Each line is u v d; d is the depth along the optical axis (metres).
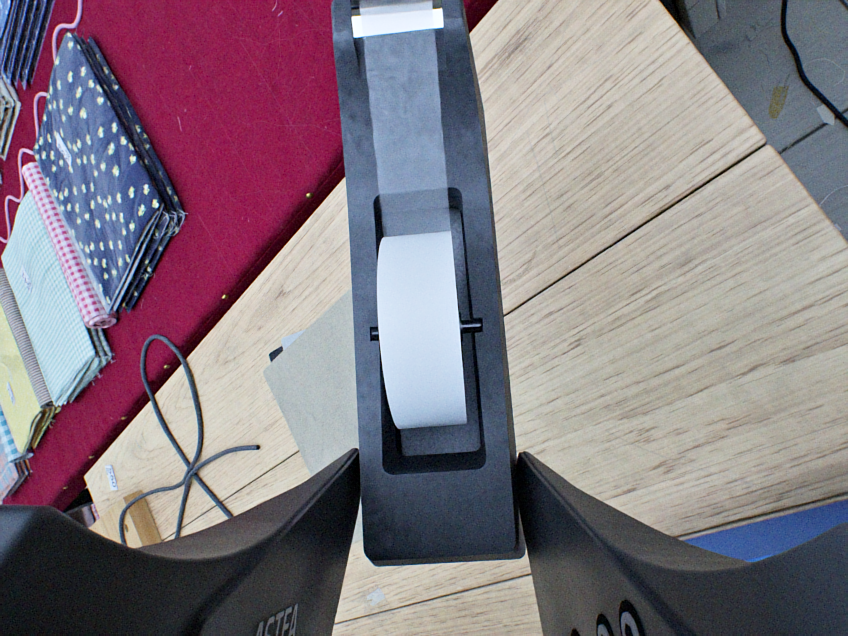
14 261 0.667
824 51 0.747
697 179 0.221
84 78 0.473
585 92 0.243
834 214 0.769
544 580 0.111
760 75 0.796
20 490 0.910
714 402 0.230
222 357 0.463
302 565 0.088
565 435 0.276
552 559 0.103
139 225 0.450
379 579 0.383
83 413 0.675
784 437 0.217
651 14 0.221
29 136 0.639
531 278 0.273
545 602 0.110
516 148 0.267
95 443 0.668
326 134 0.341
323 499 0.100
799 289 0.206
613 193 0.242
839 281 0.198
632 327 0.246
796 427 0.214
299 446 0.412
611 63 0.234
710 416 0.232
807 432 0.212
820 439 0.209
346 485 0.121
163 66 0.442
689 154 0.221
